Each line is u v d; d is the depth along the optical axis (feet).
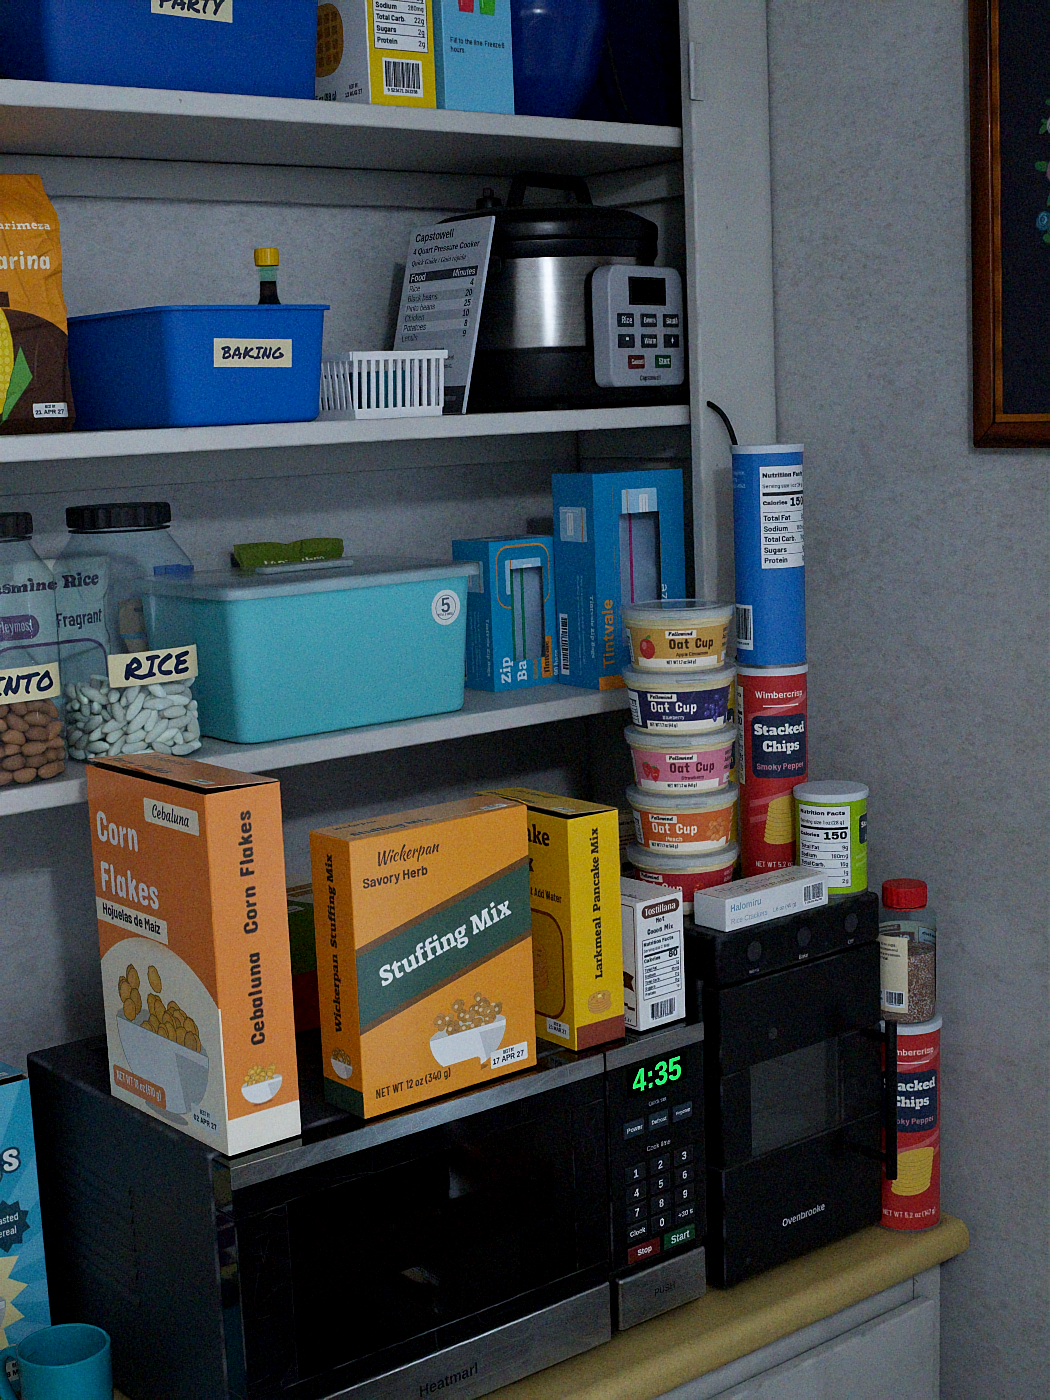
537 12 6.563
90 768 5.452
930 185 6.566
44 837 6.720
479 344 6.817
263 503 7.143
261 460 7.026
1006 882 6.694
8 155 6.314
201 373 5.845
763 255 7.117
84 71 5.588
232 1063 5.104
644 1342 6.060
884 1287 6.578
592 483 6.887
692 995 6.243
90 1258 5.822
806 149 6.975
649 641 6.275
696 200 6.886
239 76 5.914
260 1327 5.157
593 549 6.929
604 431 7.806
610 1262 5.961
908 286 6.696
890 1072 6.503
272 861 5.127
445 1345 5.566
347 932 5.294
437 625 6.527
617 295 6.715
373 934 5.311
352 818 7.527
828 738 7.261
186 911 5.129
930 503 6.744
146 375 5.910
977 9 6.234
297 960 6.066
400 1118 5.383
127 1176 5.553
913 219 6.641
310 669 6.233
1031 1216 6.786
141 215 6.723
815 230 6.992
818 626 7.229
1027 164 6.193
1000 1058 6.810
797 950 6.353
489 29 6.371
